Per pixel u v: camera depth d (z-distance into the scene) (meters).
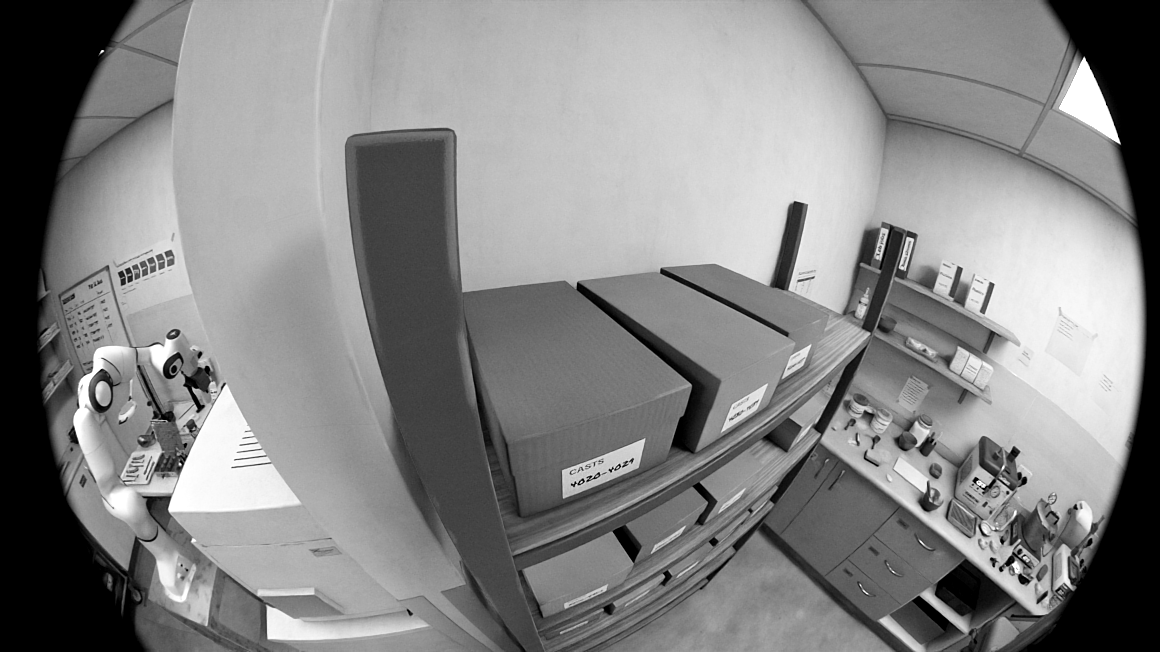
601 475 0.245
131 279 0.447
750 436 0.332
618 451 0.240
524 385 0.233
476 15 0.277
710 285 0.486
